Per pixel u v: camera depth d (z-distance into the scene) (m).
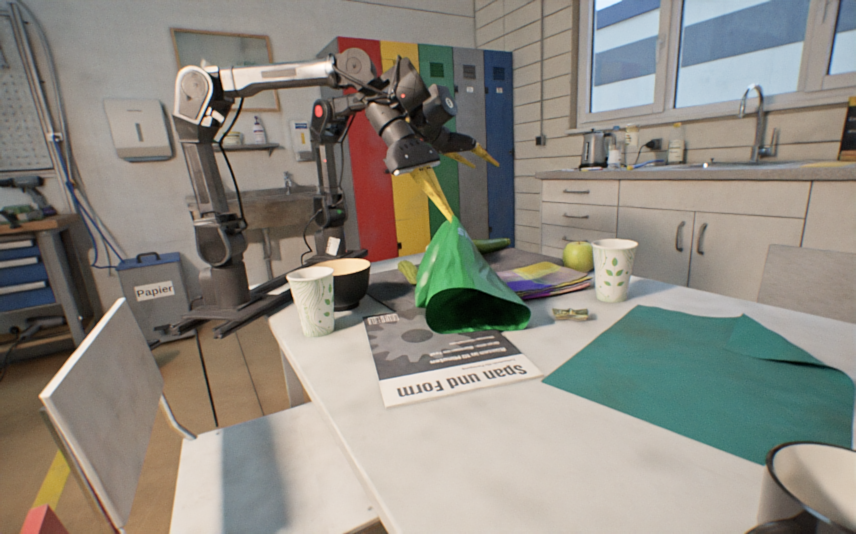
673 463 0.373
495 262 1.106
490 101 3.322
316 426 0.937
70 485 1.430
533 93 3.245
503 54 3.301
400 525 0.329
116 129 2.435
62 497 1.377
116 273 2.674
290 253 3.224
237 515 0.706
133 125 2.472
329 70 0.687
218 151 2.840
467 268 0.634
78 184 2.494
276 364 2.221
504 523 0.324
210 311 0.797
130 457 0.592
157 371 0.848
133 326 0.797
